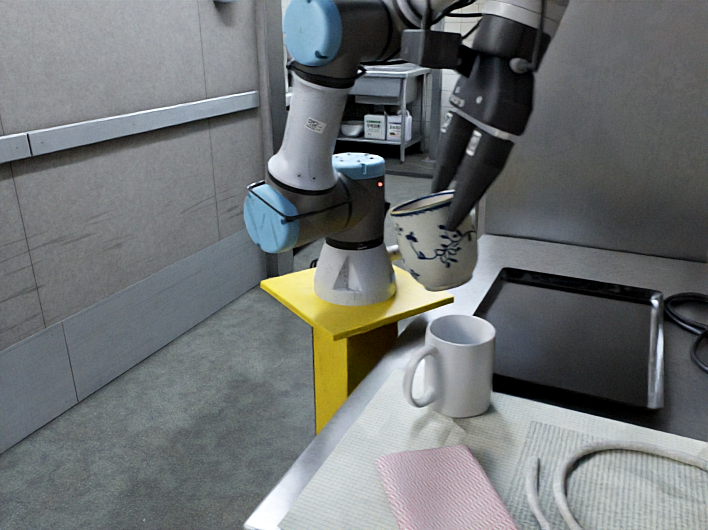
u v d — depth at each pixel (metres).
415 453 0.627
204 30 2.408
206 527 1.592
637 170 1.150
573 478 0.611
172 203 2.393
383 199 0.891
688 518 0.561
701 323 0.903
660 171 1.134
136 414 2.050
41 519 1.621
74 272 2.013
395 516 0.555
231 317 2.715
